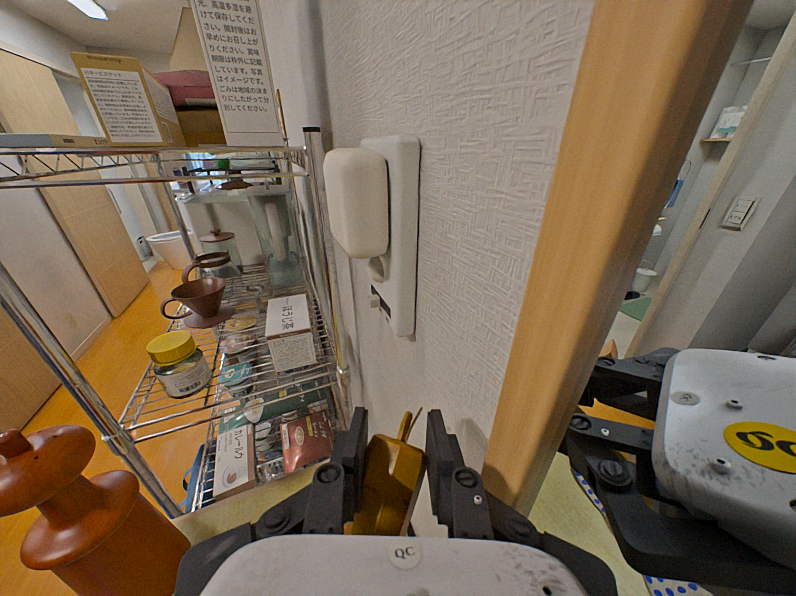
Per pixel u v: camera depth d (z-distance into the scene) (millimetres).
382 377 381
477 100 121
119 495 265
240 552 75
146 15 2359
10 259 1740
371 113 237
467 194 139
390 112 203
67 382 330
